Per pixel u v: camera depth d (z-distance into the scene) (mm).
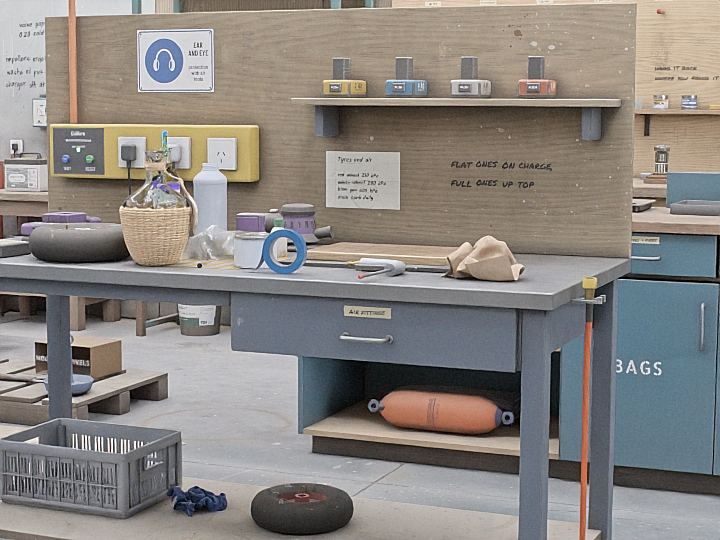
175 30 3986
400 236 3793
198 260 3492
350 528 3623
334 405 5526
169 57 4002
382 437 5154
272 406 6132
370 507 3810
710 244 4610
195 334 7929
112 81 4083
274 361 7182
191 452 5329
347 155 3826
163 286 3275
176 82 4002
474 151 3689
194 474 5016
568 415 4855
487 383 5590
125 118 4079
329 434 5235
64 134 4092
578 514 4541
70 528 3610
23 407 5746
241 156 3882
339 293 3105
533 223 3649
